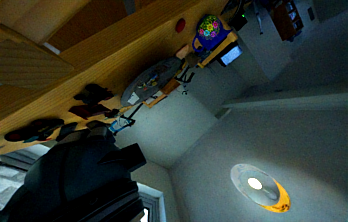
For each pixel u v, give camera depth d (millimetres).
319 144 723
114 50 202
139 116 1376
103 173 54
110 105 463
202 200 905
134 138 1370
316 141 748
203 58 1852
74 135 81
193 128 1698
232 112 1889
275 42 2011
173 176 1408
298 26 2427
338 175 562
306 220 509
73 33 299
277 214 581
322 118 851
